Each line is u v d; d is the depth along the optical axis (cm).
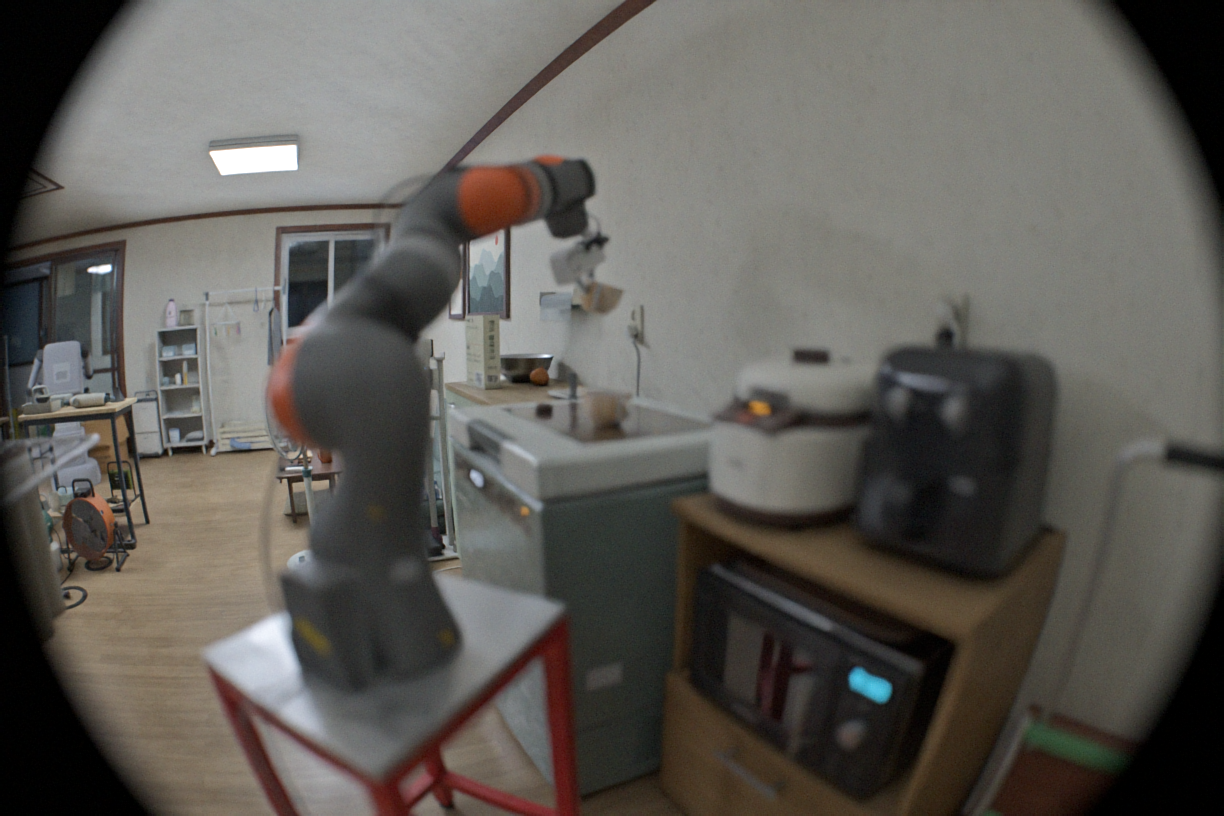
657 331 183.7
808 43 115.5
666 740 112.2
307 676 60.9
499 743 136.7
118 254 387.5
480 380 219.2
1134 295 61.1
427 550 73.9
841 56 108.1
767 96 130.9
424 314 78.5
